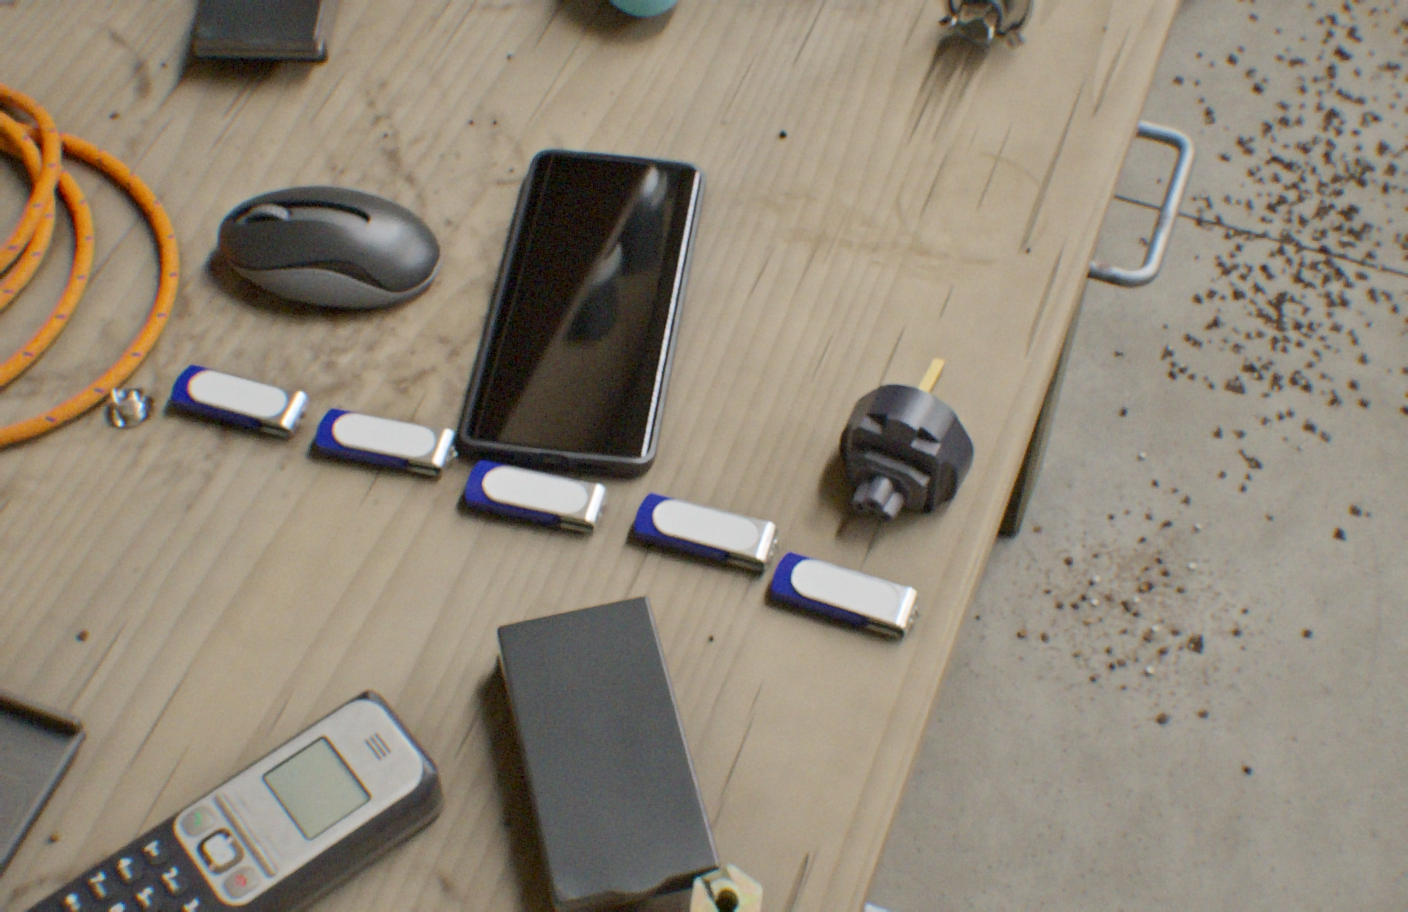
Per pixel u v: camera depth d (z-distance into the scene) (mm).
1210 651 1698
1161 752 1640
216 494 753
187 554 736
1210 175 2035
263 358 792
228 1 882
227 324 803
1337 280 1948
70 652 711
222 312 807
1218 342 1903
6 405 778
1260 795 1617
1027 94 882
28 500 751
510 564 734
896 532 742
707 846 639
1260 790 1620
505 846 666
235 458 763
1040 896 1565
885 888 1569
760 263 822
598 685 674
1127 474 1810
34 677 705
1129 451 1825
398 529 743
